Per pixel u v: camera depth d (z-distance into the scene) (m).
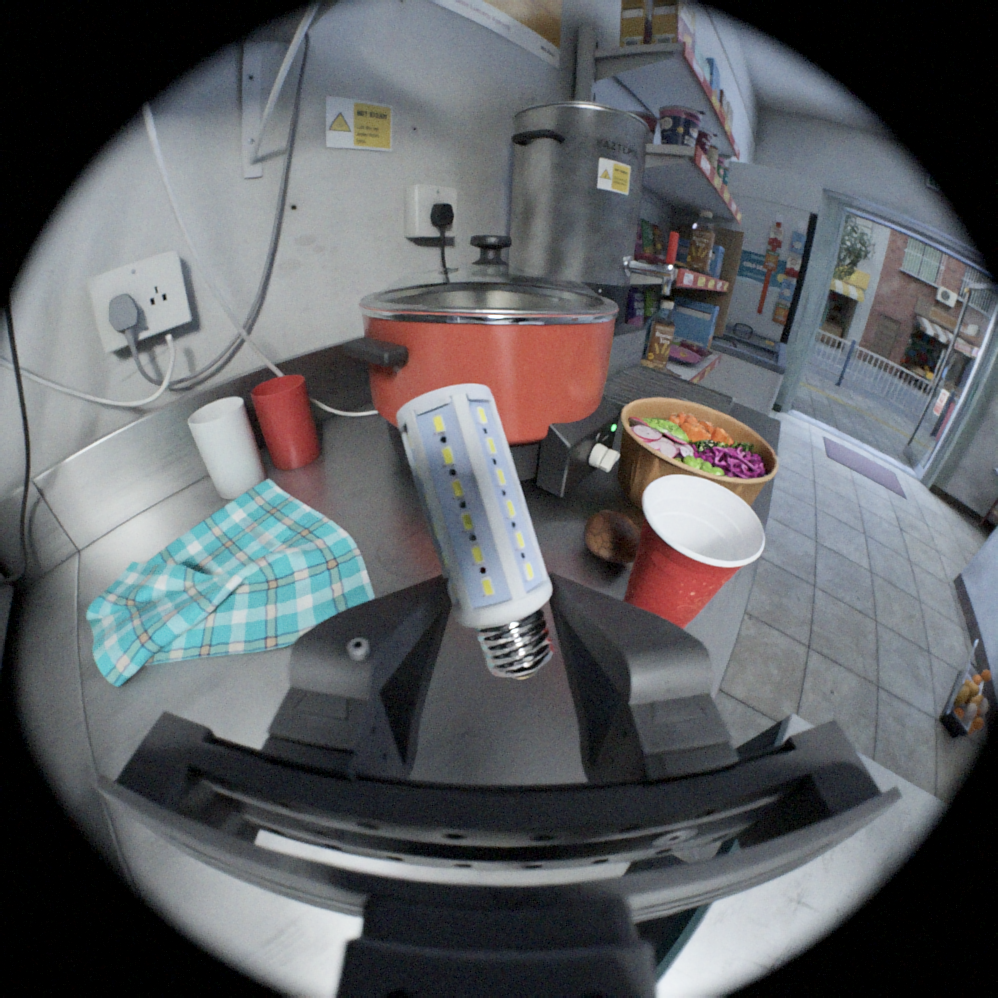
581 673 0.104
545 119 0.370
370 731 0.063
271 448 0.387
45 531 0.221
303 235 0.369
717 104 0.520
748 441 0.386
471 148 0.466
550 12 0.339
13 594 0.188
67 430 0.233
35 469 0.208
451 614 0.266
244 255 0.325
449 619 0.262
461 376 0.280
